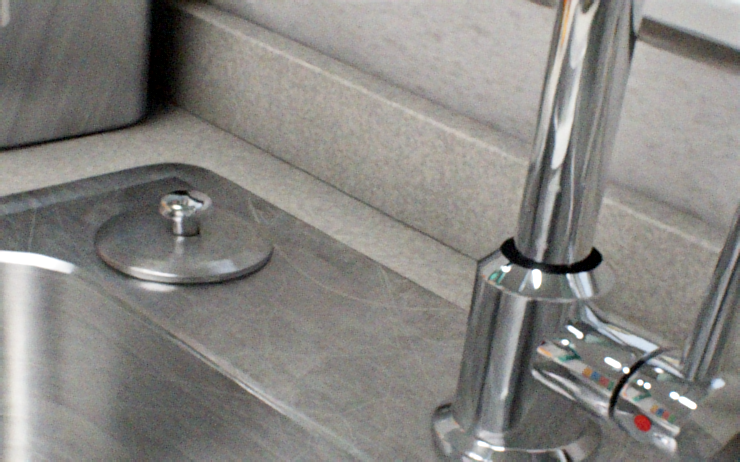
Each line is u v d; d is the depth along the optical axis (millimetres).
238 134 749
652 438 458
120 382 612
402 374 560
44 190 674
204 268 612
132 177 693
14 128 711
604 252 593
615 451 525
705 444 462
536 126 465
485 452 508
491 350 492
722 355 449
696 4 527
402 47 671
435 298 611
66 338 631
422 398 547
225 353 565
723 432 466
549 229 473
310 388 548
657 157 584
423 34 659
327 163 704
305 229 658
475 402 506
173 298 599
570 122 453
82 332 624
